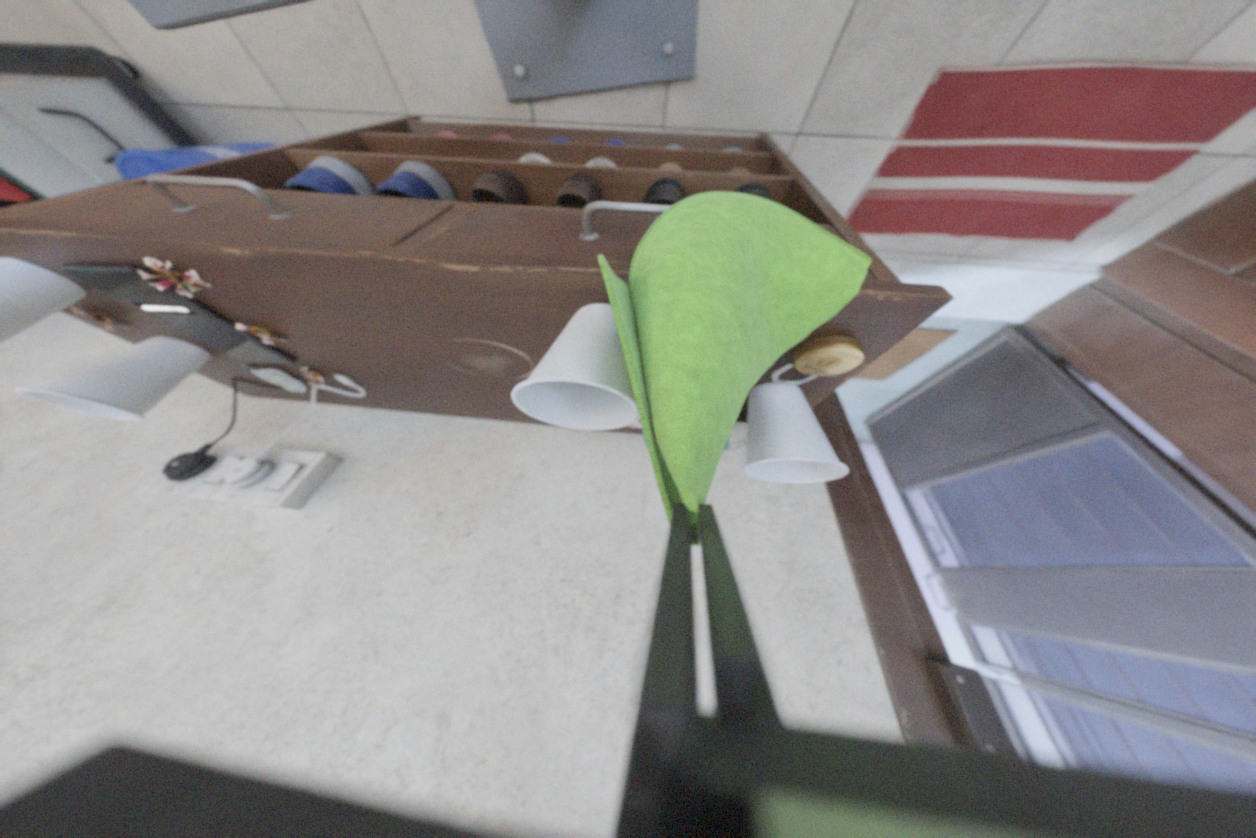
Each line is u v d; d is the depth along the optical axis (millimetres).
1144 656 753
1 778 257
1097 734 820
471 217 323
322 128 806
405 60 674
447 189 521
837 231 326
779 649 325
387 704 291
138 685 295
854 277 210
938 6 542
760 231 203
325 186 480
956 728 282
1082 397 903
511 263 231
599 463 465
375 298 275
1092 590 846
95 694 291
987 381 1180
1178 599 710
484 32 618
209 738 274
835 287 213
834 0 548
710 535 70
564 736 280
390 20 624
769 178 470
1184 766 688
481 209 339
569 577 364
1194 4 515
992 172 737
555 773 266
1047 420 988
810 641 330
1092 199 764
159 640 317
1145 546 772
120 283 281
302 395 498
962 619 1174
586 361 192
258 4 173
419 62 675
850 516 417
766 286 212
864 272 210
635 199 517
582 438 494
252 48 683
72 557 365
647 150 590
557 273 230
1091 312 934
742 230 185
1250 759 614
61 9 660
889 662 317
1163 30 540
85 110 673
